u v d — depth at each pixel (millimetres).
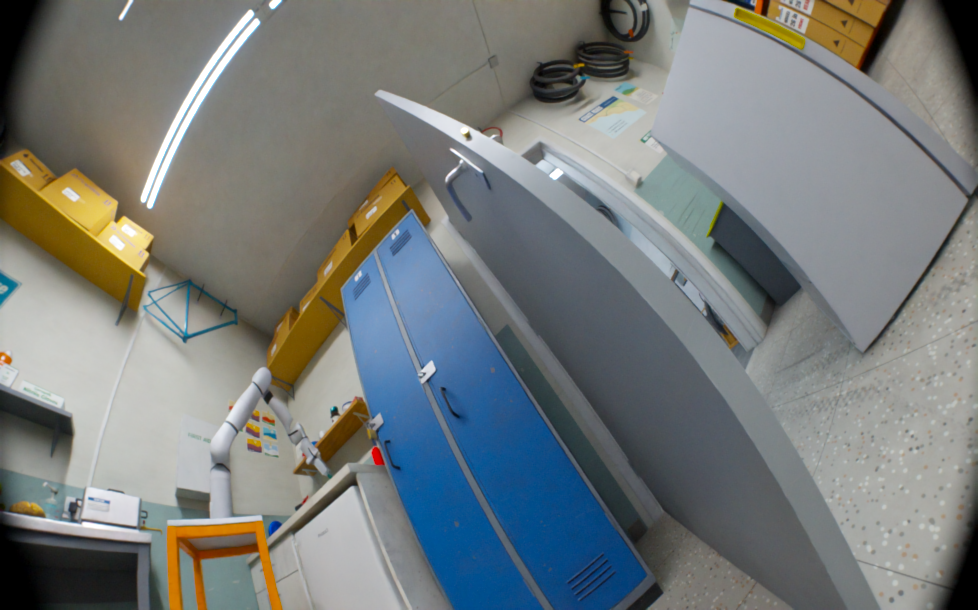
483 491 681
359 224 1695
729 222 860
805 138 191
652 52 1833
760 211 348
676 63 417
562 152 1731
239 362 1437
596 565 488
